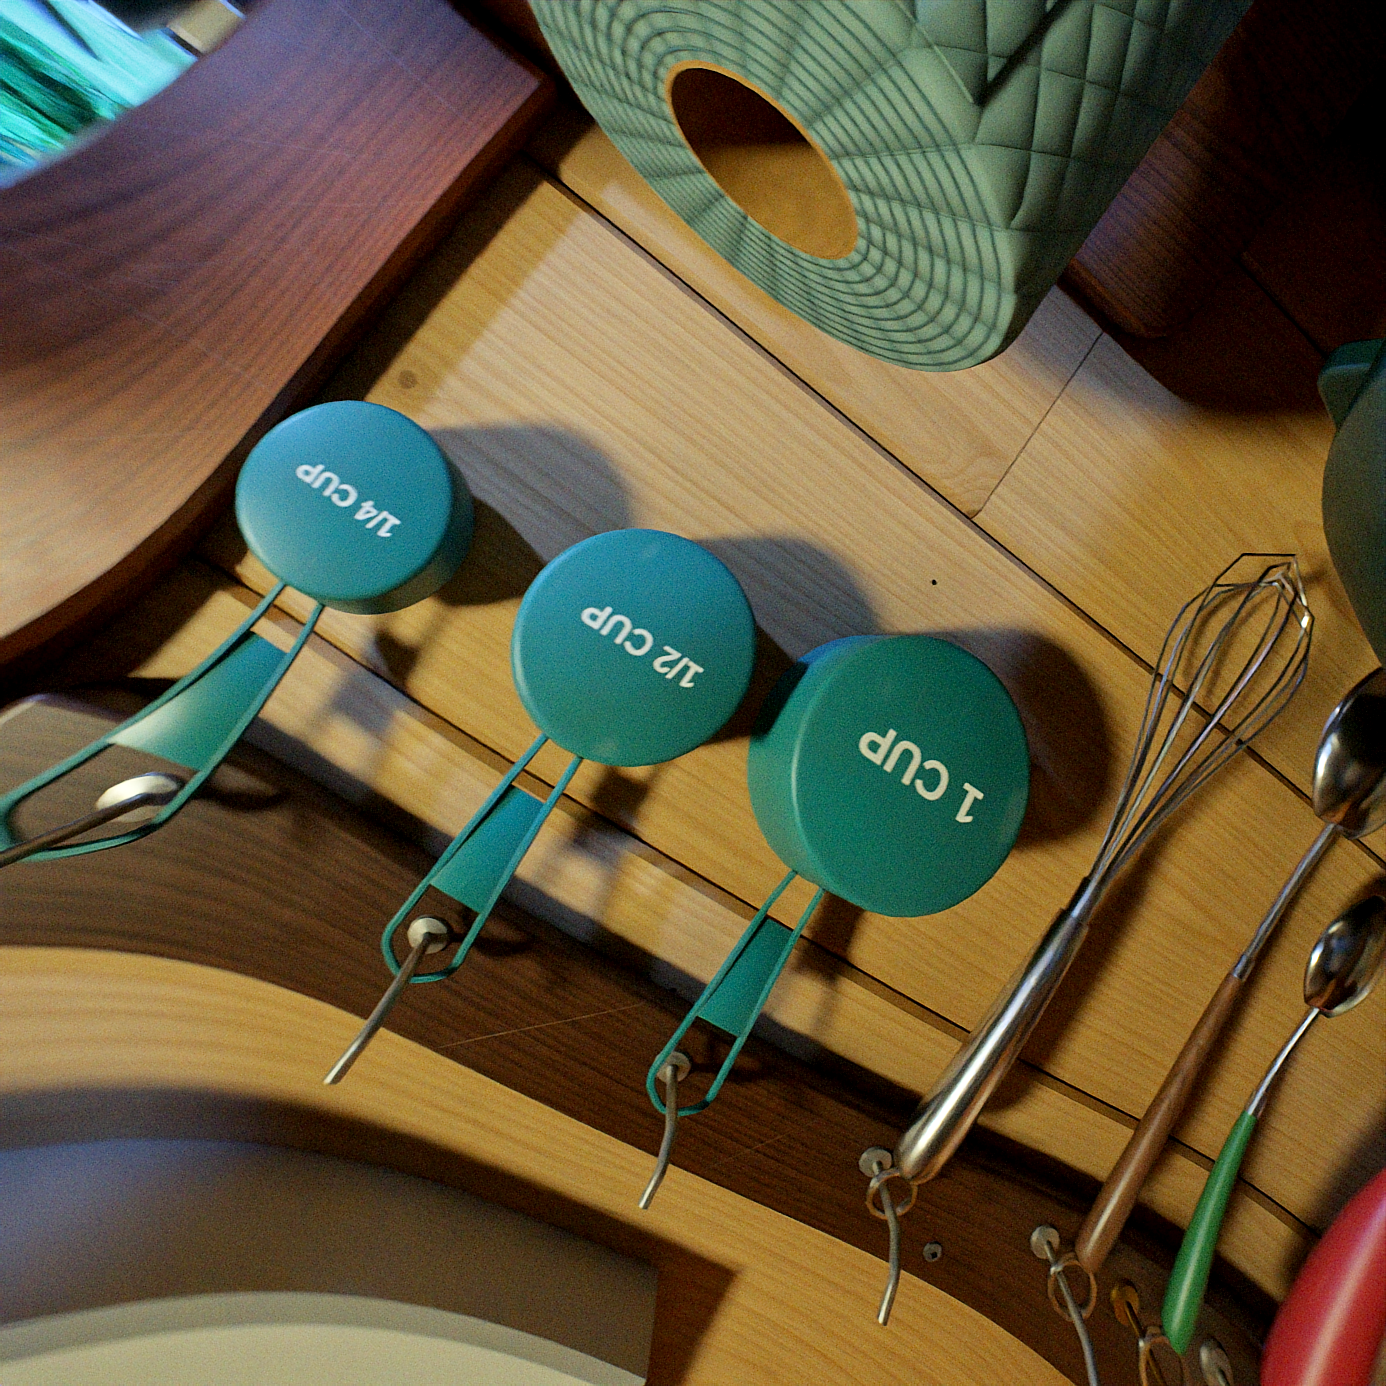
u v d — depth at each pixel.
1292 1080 0.353
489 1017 0.235
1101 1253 0.276
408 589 0.206
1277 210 0.332
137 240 0.204
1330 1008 0.309
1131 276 0.290
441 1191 0.247
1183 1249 0.295
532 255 0.248
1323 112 0.292
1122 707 0.317
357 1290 0.223
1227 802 0.334
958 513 0.296
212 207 0.207
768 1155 0.263
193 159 0.207
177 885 0.211
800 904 0.281
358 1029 0.239
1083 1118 0.319
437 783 0.245
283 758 0.231
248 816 0.215
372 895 0.225
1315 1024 0.355
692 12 0.109
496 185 0.243
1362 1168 0.366
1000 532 0.300
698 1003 0.241
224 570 0.231
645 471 0.260
